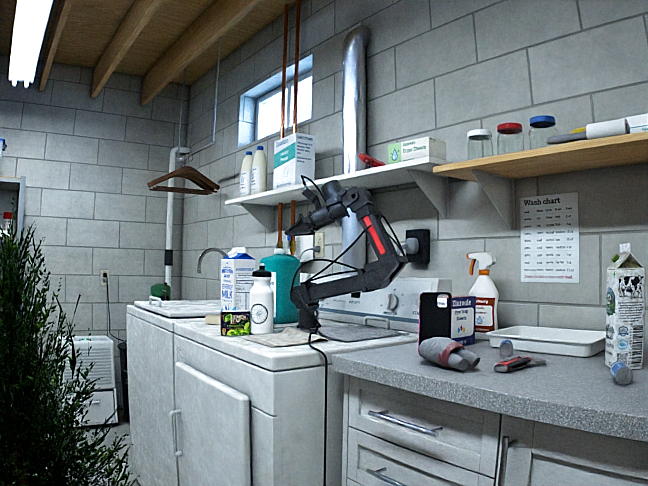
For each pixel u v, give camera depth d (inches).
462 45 63.92
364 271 55.55
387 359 43.43
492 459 32.37
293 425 44.65
